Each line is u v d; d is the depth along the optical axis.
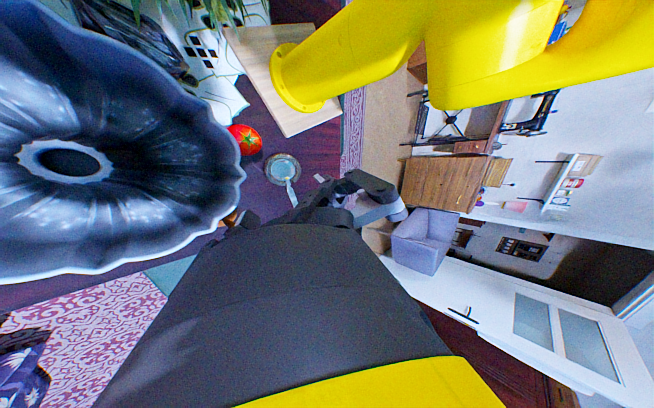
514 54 0.147
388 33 0.169
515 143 1.550
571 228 1.477
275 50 0.269
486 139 1.391
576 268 2.952
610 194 1.300
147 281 0.731
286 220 0.084
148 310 0.766
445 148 1.927
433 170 1.711
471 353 1.942
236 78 0.262
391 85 1.467
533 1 0.123
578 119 1.291
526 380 1.702
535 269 3.323
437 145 1.971
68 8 0.160
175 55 0.191
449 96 0.190
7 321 0.526
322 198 0.111
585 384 1.104
